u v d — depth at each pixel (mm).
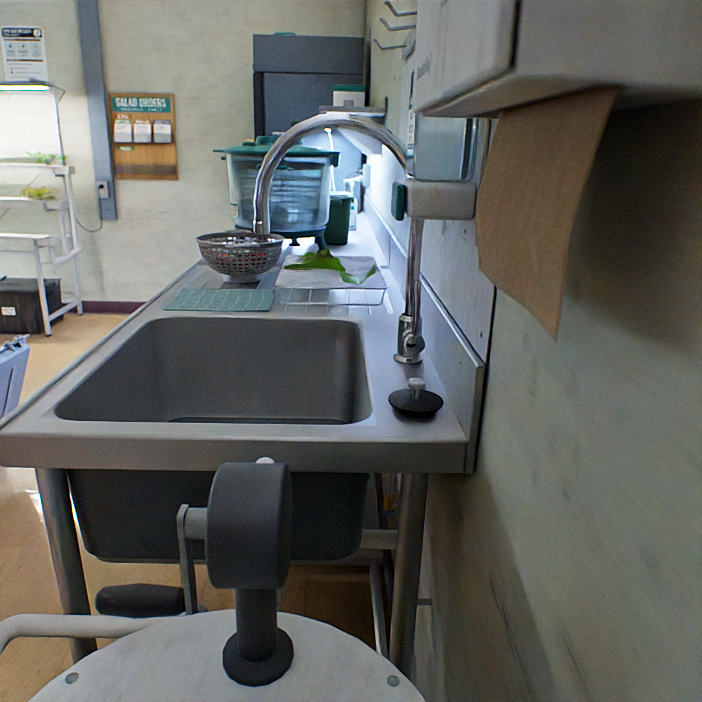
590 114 297
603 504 379
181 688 497
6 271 4249
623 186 359
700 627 274
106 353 976
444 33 350
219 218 4165
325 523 803
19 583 1652
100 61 3754
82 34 3695
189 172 4052
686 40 237
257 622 496
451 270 874
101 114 3864
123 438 692
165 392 1238
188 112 3919
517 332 567
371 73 3077
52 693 486
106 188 3991
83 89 3848
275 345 1234
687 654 283
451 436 714
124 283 4306
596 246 397
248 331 1223
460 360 753
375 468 715
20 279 4081
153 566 1746
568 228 298
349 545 829
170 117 3913
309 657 534
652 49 238
